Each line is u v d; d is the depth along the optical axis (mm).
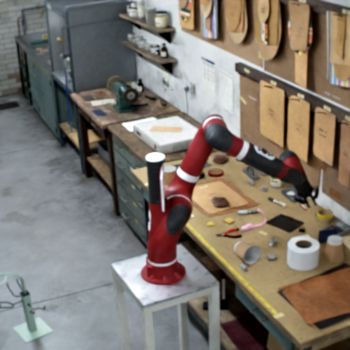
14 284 4602
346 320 2675
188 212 2877
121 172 5043
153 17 5257
